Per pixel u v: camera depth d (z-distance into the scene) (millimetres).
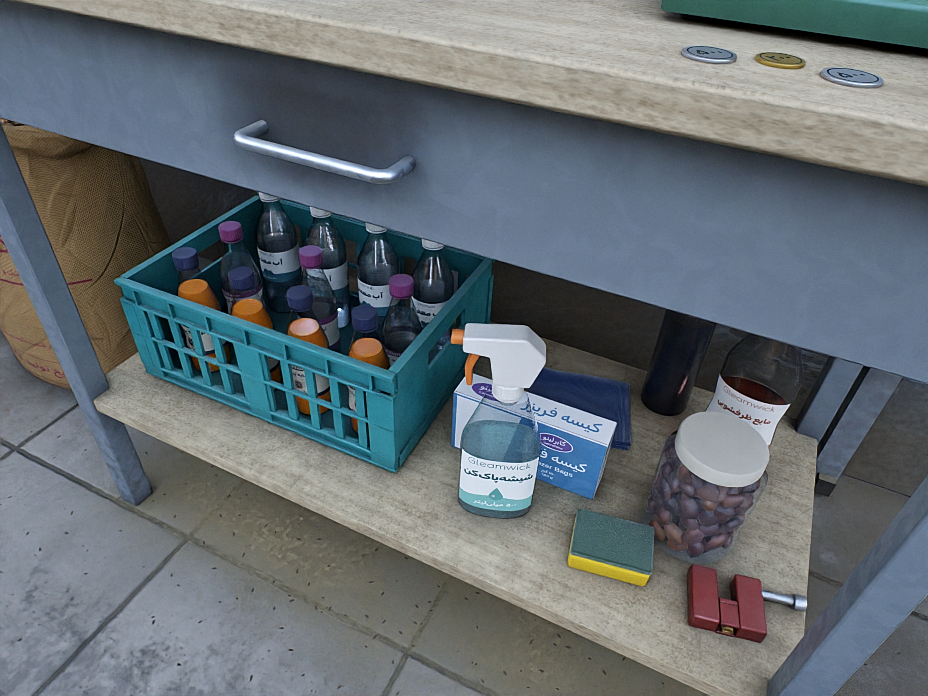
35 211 752
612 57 344
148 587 953
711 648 672
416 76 377
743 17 396
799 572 747
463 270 957
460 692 857
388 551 1017
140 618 916
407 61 374
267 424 890
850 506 1129
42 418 1203
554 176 409
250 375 836
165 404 911
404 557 1010
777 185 354
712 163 363
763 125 312
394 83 422
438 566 748
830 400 874
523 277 1253
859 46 388
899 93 317
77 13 470
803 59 351
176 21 431
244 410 892
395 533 763
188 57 485
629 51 355
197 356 864
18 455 1133
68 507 1054
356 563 998
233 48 463
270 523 1048
